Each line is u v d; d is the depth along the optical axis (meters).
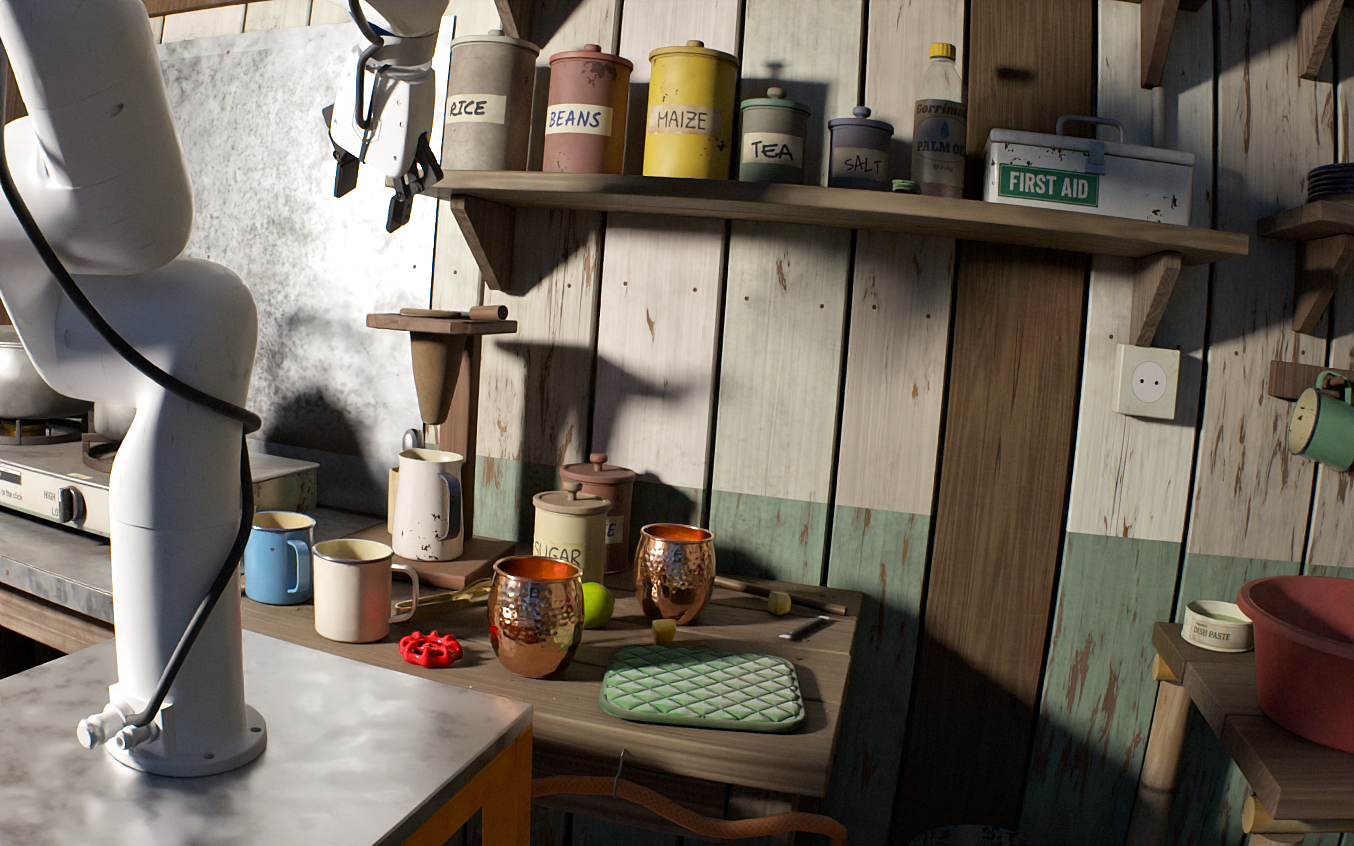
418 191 0.954
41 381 1.262
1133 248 1.100
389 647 0.970
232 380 0.597
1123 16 1.211
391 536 1.329
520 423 1.451
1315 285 1.094
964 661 1.321
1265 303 1.190
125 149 0.477
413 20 0.749
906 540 1.330
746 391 1.370
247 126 1.534
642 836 1.449
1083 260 1.251
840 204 1.086
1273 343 1.190
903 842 1.355
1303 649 0.811
